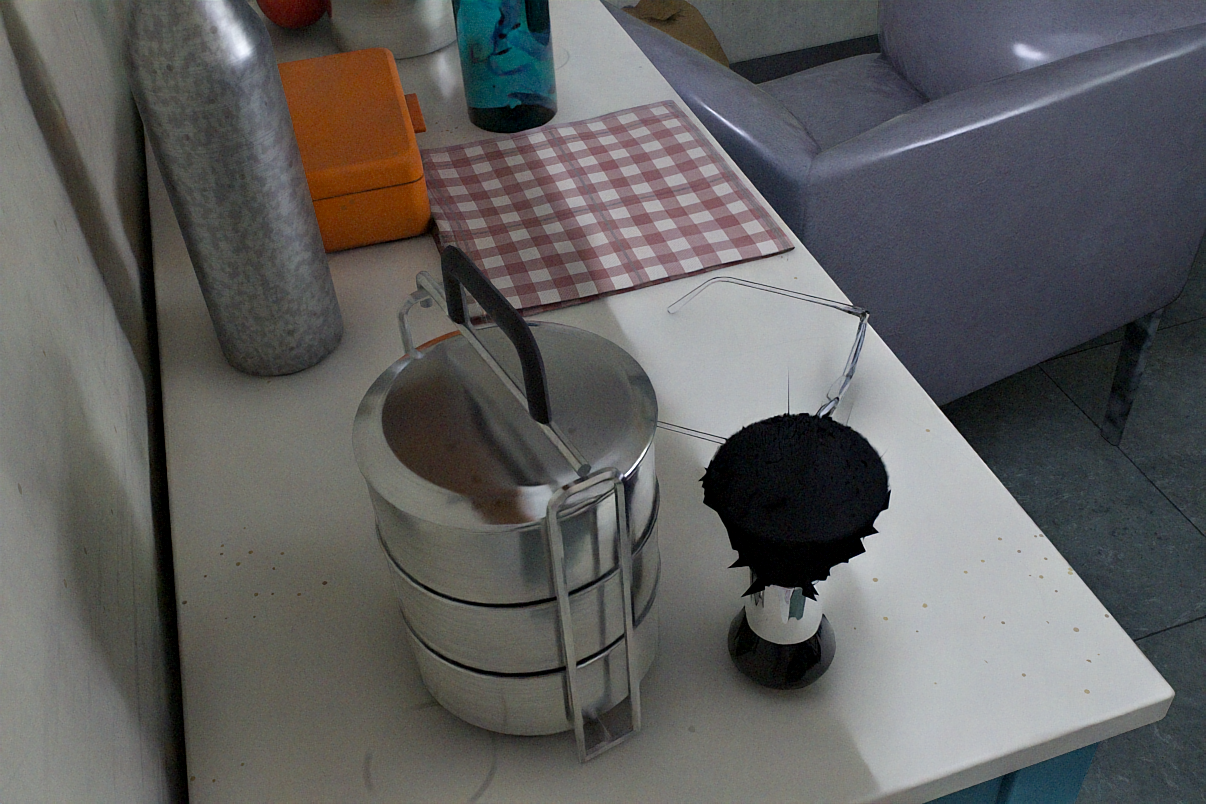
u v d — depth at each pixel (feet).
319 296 2.365
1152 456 6.205
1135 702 1.741
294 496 2.156
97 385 1.985
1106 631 1.838
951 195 4.342
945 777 1.678
